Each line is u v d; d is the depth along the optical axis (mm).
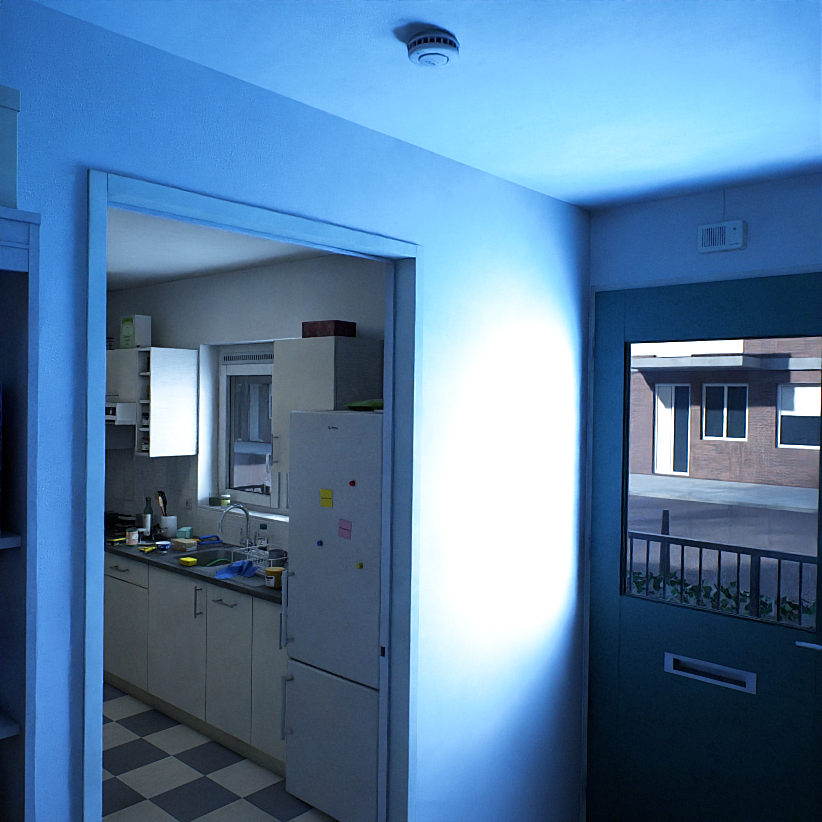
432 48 1657
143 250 4257
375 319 4075
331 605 3349
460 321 2598
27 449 1299
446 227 2533
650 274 3053
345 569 3290
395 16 1597
